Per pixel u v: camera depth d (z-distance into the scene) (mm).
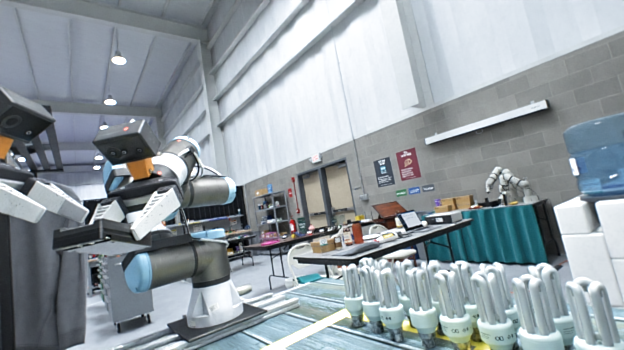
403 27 5561
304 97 8328
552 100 3946
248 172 11225
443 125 5118
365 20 6471
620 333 418
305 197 8539
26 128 381
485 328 388
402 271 547
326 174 7800
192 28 13120
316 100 7863
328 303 768
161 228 663
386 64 6135
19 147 1646
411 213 3143
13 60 13666
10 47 12807
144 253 609
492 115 4516
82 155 29113
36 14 11308
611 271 964
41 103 17161
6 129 361
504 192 4069
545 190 4062
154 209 385
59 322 1186
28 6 9786
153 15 12087
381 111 6263
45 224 1224
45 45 13053
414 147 5576
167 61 15837
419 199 5559
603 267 978
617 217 945
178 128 18174
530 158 4173
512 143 4333
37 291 1181
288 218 8924
